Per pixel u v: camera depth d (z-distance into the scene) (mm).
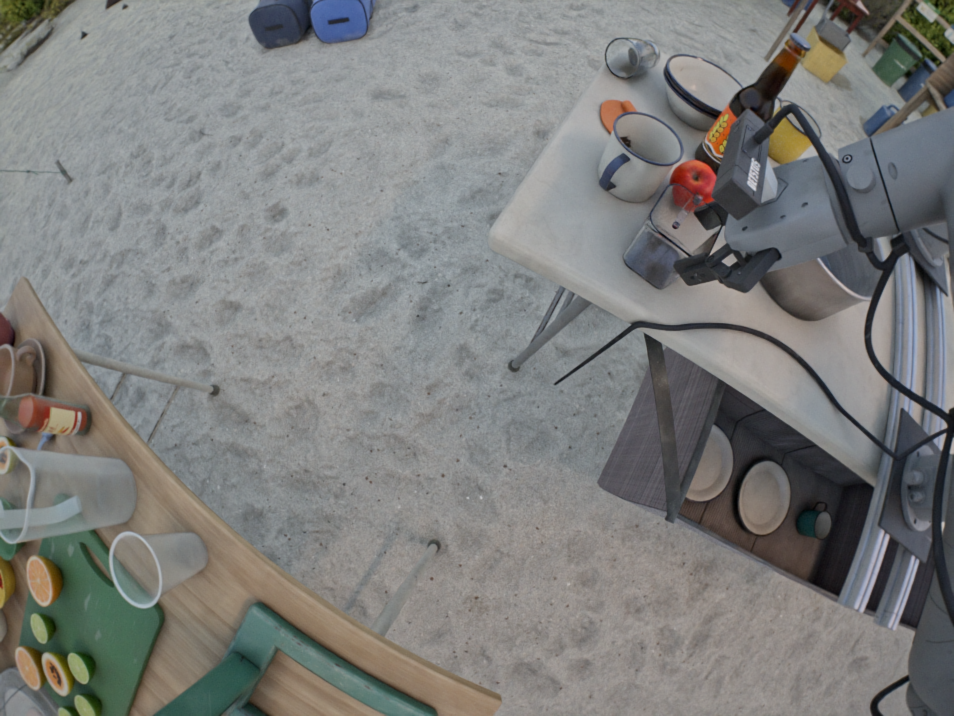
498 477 1035
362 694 274
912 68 1658
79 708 217
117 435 364
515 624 914
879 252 304
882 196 142
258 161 1373
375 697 273
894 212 140
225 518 993
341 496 1020
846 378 356
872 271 315
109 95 1688
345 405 1094
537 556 970
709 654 847
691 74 454
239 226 1280
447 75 1500
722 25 1807
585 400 1092
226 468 1037
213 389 1077
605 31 1656
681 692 814
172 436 1061
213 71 1622
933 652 74
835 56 1480
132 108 1594
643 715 799
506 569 962
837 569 683
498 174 1321
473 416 1083
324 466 1044
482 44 1582
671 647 867
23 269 1291
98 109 1650
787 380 358
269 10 1393
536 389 1103
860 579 261
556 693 842
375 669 300
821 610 845
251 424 1077
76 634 272
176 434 1064
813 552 770
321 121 1427
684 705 797
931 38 1556
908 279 367
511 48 1572
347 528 995
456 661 882
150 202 1345
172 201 1337
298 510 1007
